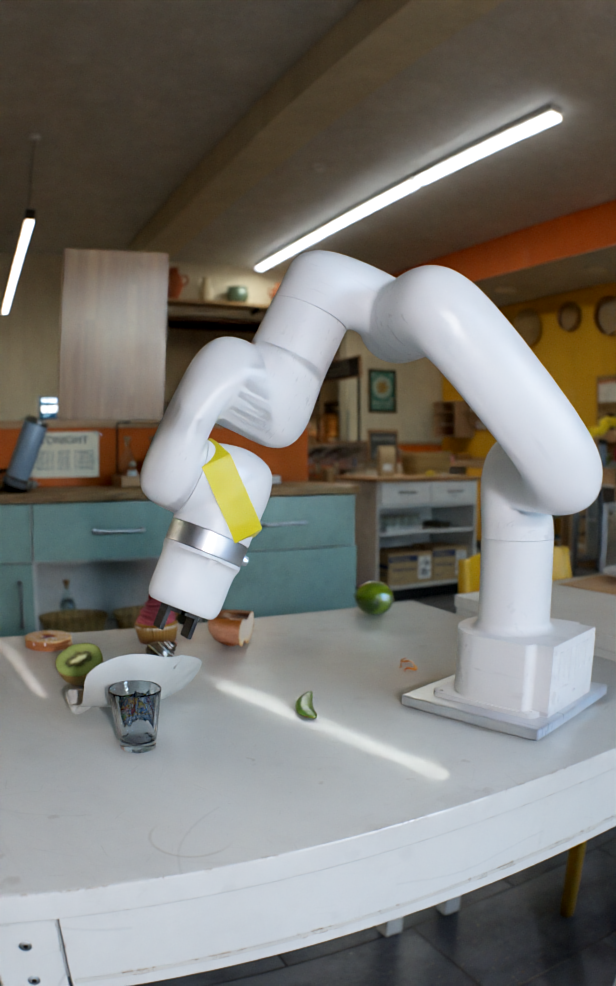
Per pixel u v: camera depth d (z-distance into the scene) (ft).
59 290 22.716
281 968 4.018
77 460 8.744
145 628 3.317
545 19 8.642
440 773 1.923
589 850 5.243
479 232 20.448
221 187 15.085
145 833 1.582
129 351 9.279
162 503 2.164
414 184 16.100
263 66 10.854
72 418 9.063
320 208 18.836
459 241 21.559
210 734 2.251
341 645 3.362
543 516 2.383
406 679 2.819
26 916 1.261
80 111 12.192
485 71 10.620
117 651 3.215
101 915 1.351
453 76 10.936
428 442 29.110
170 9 8.863
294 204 18.510
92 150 14.204
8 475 7.224
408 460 17.307
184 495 2.130
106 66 10.505
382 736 2.226
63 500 7.285
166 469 2.103
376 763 2.015
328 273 2.175
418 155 14.797
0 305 21.914
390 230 20.750
